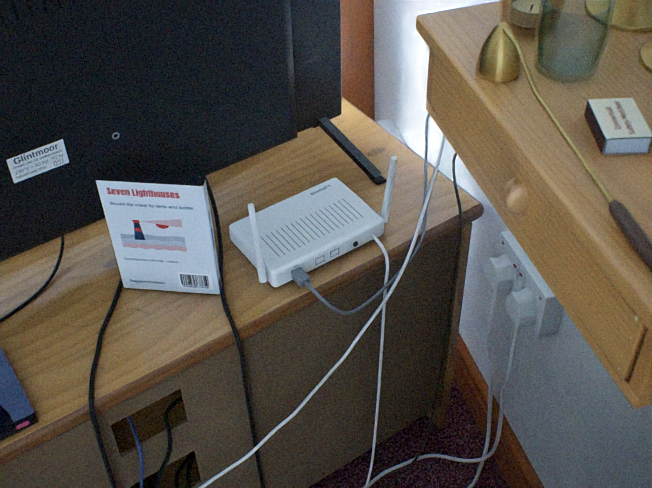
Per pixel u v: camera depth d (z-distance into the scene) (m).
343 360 1.284
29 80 0.946
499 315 1.435
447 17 0.806
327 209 1.207
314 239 1.161
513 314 1.219
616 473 1.146
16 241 1.057
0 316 1.120
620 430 1.110
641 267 0.550
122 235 1.079
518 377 1.411
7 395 1.005
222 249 1.185
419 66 1.559
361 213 1.199
